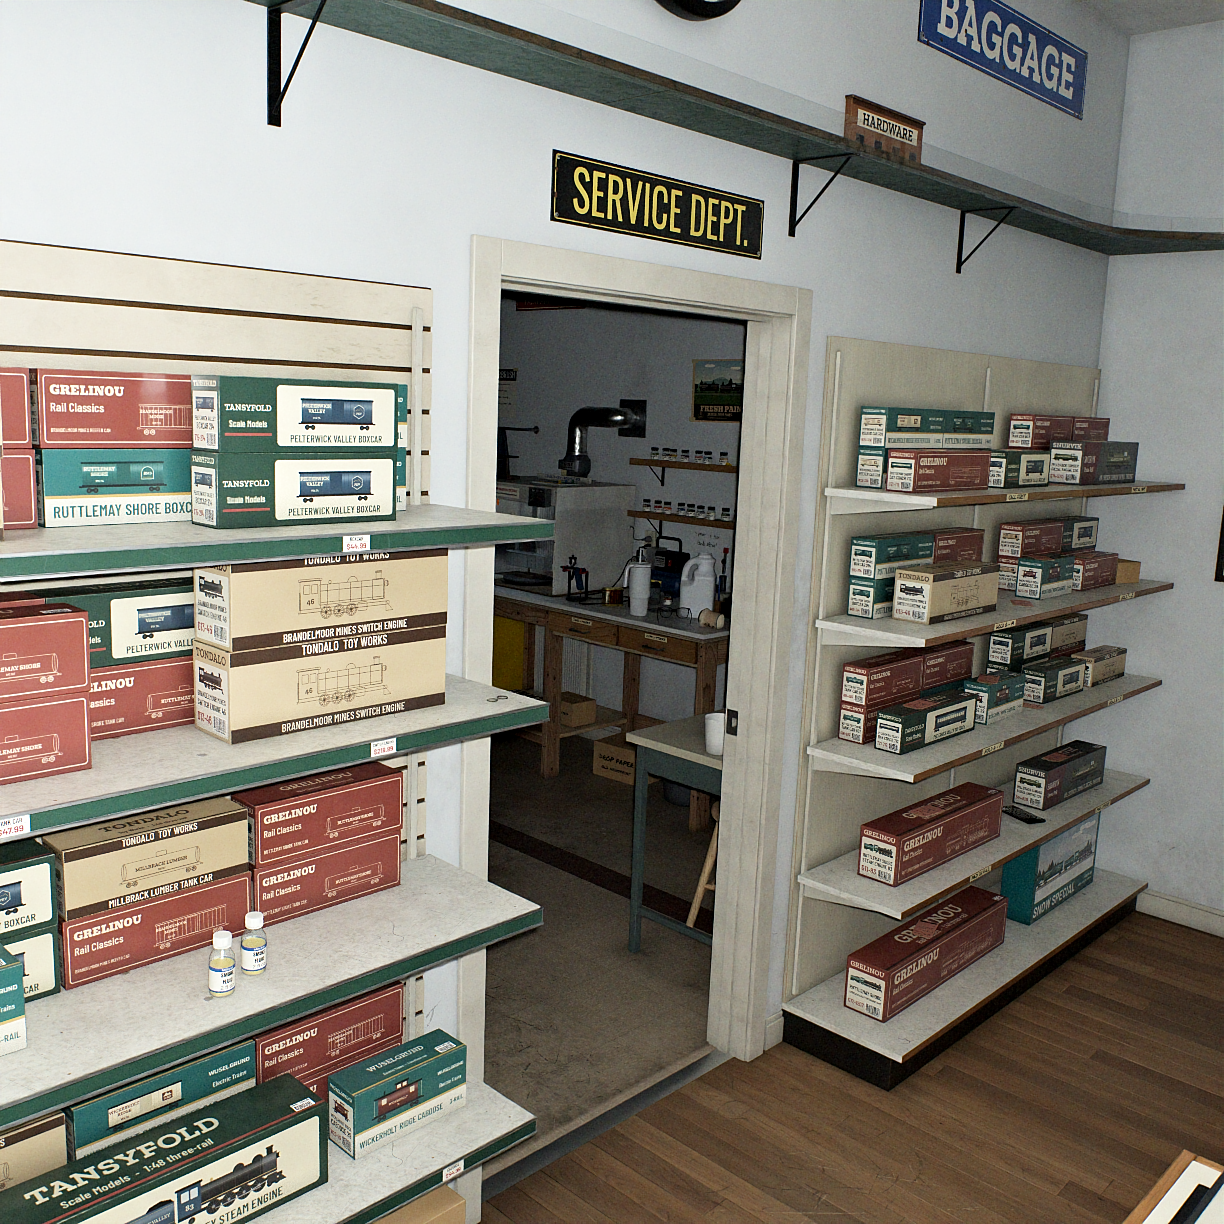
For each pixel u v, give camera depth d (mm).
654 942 4059
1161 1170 2901
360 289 2074
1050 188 3911
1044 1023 3603
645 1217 2672
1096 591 3974
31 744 1553
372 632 1902
